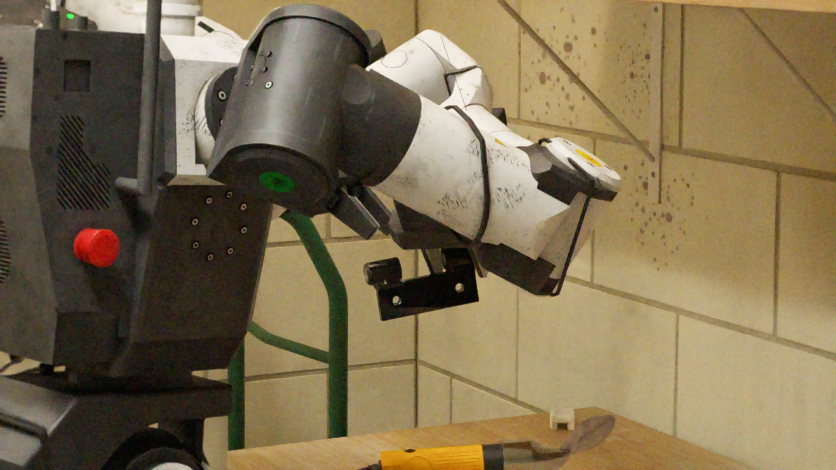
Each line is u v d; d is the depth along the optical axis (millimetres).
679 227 2547
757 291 2411
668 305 2585
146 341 1807
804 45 2301
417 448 2491
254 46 1777
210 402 1910
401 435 2554
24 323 1784
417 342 3223
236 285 1859
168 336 1822
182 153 1764
